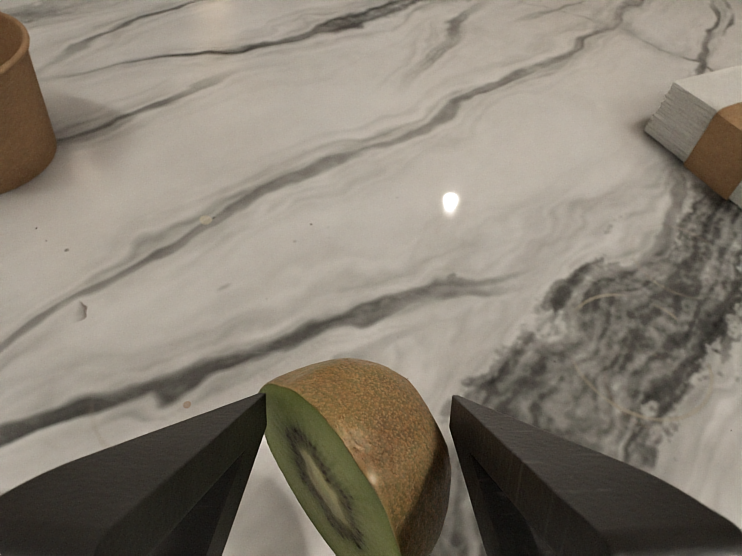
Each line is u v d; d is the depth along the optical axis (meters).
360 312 0.275
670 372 0.269
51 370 0.239
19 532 0.065
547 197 0.347
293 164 0.345
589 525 0.071
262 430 0.138
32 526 0.066
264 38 0.445
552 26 0.510
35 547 0.064
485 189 0.347
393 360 0.259
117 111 0.364
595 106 0.425
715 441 0.247
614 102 0.431
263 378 0.247
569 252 0.317
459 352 0.265
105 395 0.234
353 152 0.359
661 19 0.546
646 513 0.074
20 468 0.211
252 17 0.467
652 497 0.079
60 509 0.071
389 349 0.263
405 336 0.269
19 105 0.286
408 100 0.405
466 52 0.461
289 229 0.308
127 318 0.260
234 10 0.472
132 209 0.307
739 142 0.343
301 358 0.255
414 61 0.443
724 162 0.356
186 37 0.435
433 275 0.296
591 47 0.490
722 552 0.067
